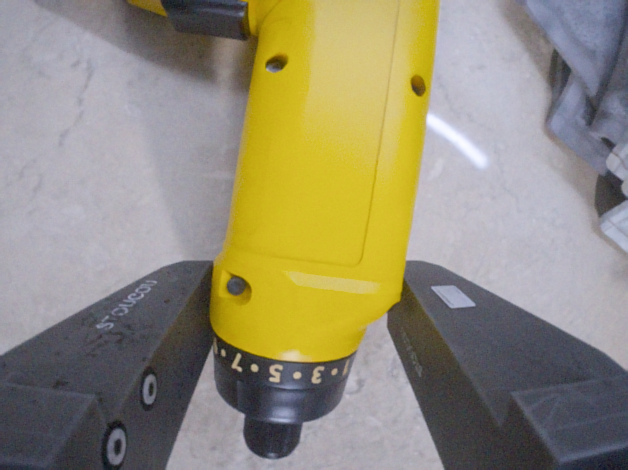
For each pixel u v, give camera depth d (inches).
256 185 3.38
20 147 4.40
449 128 5.49
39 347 2.39
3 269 4.50
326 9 3.21
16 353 2.27
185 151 4.86
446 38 5.35
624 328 6.72
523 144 5.76
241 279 3.62
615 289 6.53
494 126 5.63
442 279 3.93
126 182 4.76
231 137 4.95
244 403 3.64
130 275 4.88
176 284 3.69
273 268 3.34
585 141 5.72
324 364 3.58
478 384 2.19
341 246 3.42
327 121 3.30
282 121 3.28
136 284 3.66
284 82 3.27
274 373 3.46
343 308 3.41
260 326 3.38
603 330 6.58
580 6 4.86
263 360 3.45
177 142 4.83
